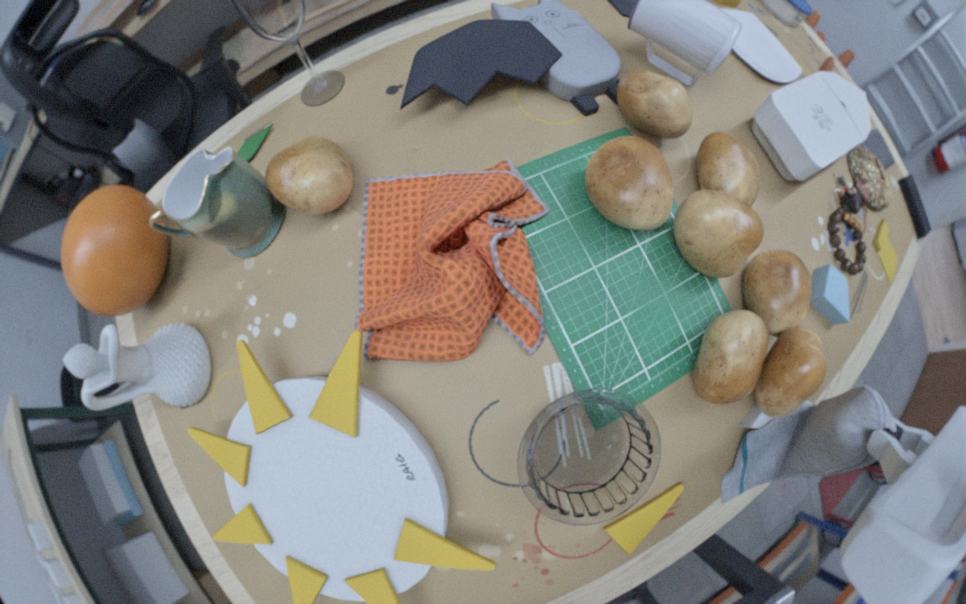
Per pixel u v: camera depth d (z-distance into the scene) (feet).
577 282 0.966
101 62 0.921
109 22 1.180
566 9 1.051
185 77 1.714
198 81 2.272
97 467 2.100
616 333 0.942
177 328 0.861
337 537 0.766
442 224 0.789
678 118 0.833
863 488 2.977
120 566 1.679
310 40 3.557
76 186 2.749
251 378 0.812
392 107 1.078
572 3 1.179
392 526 0.775
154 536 2.383
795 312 0.770
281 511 0.774
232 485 0.782
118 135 1.436
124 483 2.402
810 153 0.814
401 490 0.793
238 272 0.988
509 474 0.891
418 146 1.049
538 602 0.814
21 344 1.730
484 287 0.838
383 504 0.786
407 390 0.930
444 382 0.934
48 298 2.589
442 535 0.775
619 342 0.938
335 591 0.731
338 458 0.805
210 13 3.099
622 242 0.984
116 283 0.687
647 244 0.984
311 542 0.760
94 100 1.106
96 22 1.060
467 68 0.970
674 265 0.973
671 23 0.824
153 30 2.544
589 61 1.000
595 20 1.159
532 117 1.065
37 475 0.863
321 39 4.245
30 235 2.200
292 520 0.770
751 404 0.909
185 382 0.816
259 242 0.971
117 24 1.345
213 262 0.995
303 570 0.718
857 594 1.180
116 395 0.629
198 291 0.979
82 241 0.560
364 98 1.088
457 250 0.958
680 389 0.923
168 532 2.983
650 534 0.849
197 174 0.794
